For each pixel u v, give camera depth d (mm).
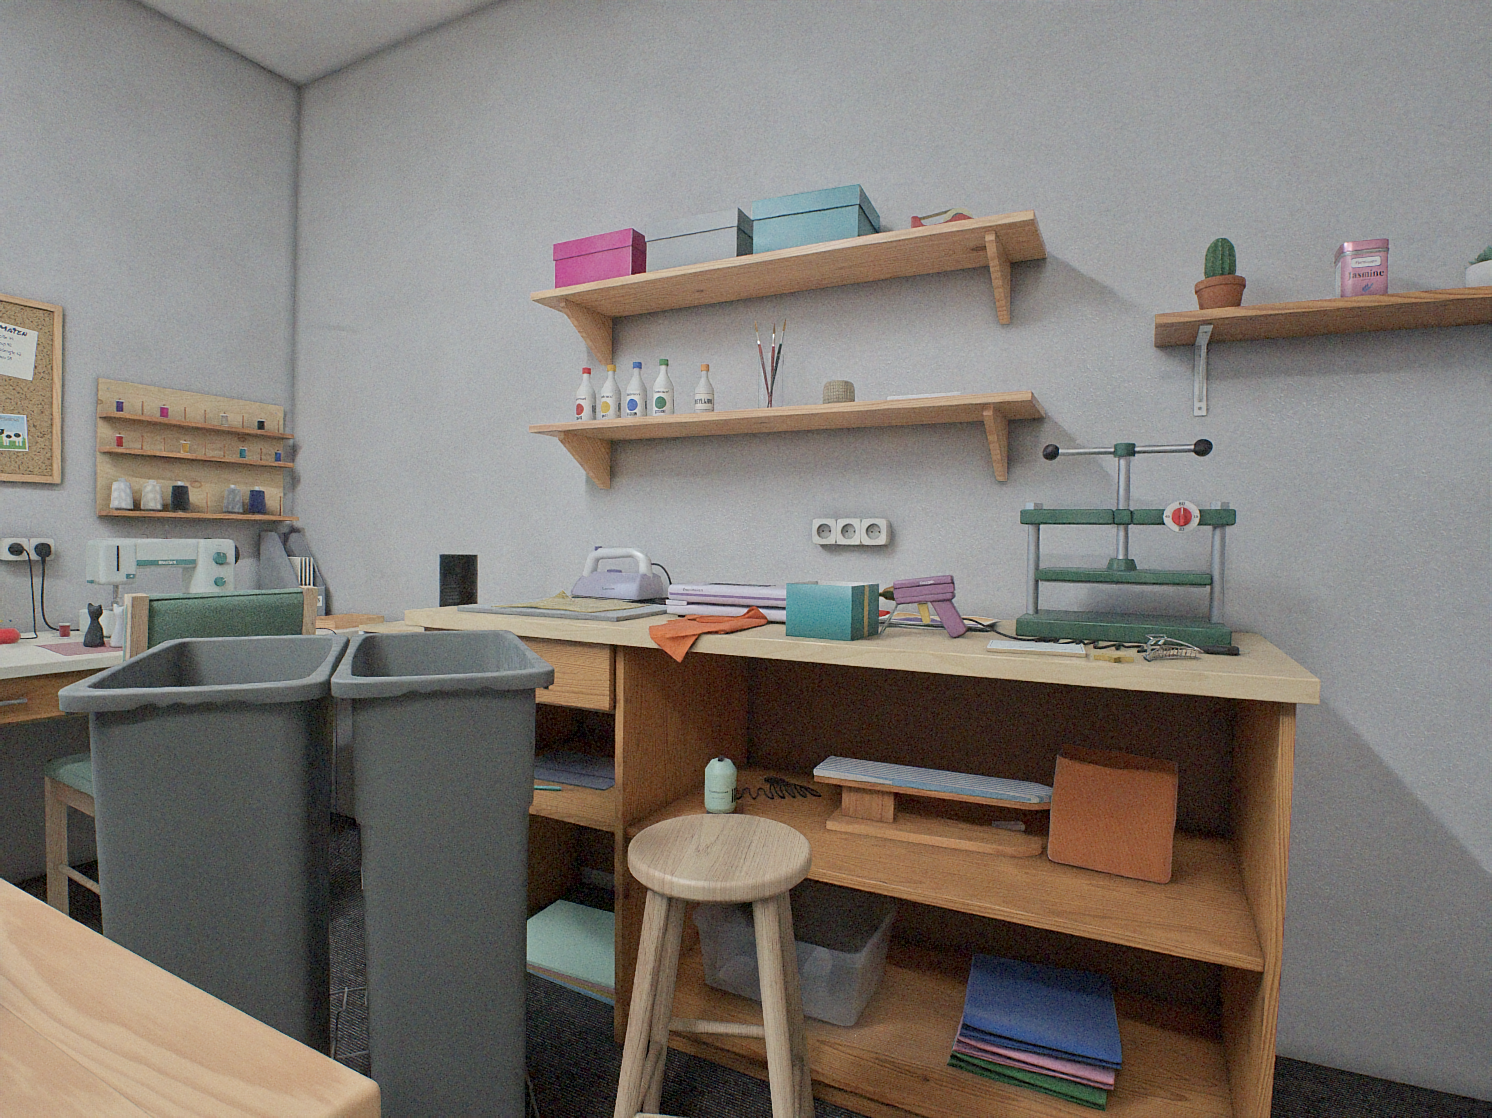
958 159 1832
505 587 2503
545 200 2402
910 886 1345
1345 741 1510
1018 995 1511
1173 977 1637
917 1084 1381
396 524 2732
